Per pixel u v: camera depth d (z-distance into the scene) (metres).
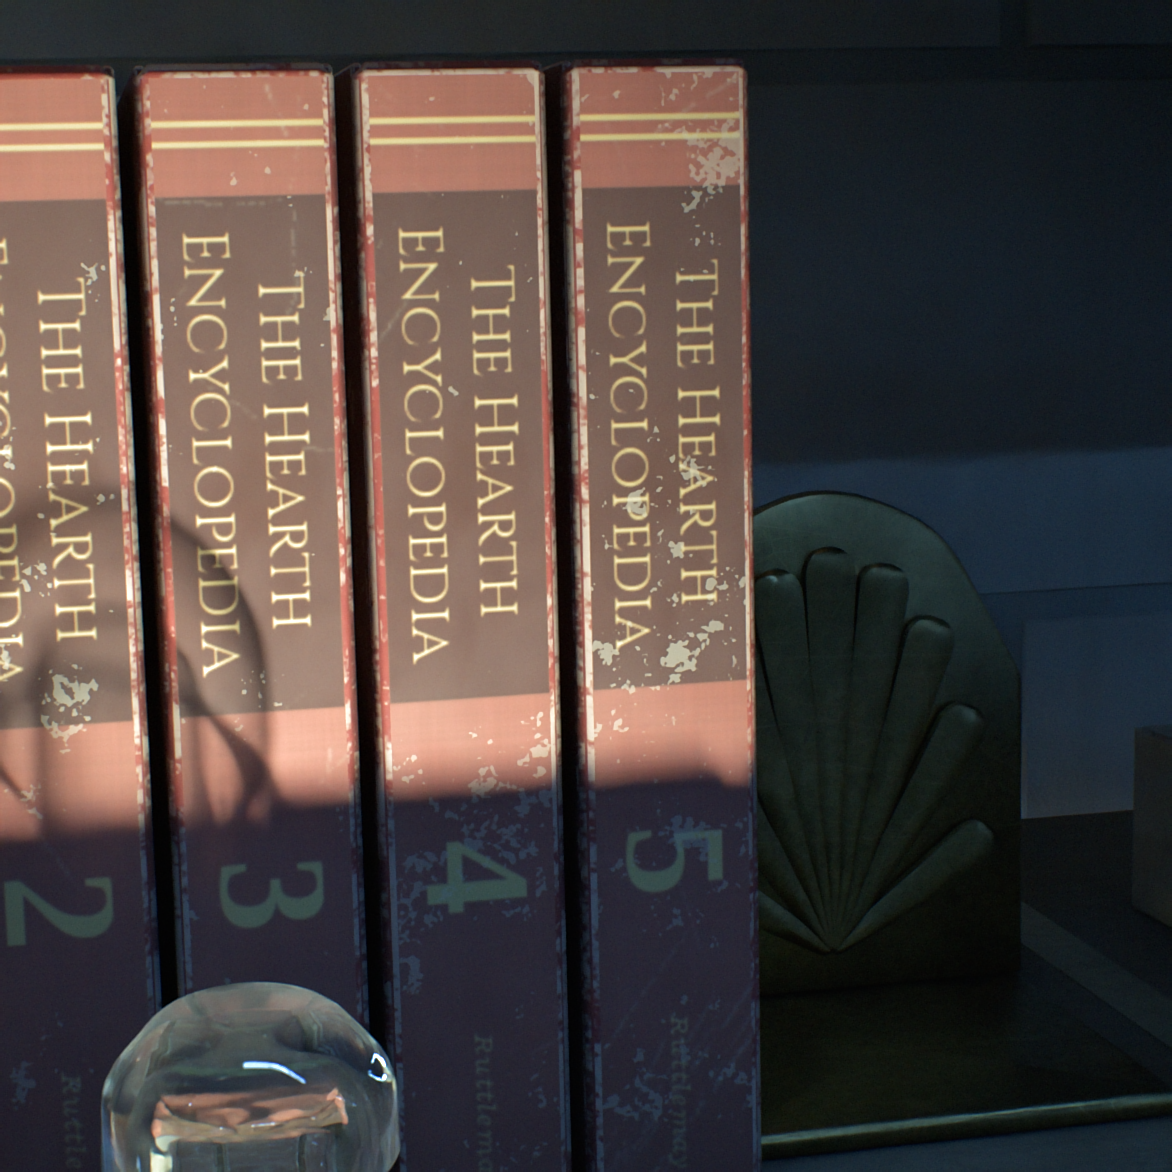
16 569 0.433
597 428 0.452
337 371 0.441
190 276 0.432
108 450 0.433
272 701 0.446
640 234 0.449
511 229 0.444
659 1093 0.473
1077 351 0.857
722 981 0.473
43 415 0.430
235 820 0.448
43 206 0.425
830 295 0.835
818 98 0.824
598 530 0.455
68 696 0.438
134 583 0.439
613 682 0.460
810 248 0.831
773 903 0.618
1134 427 0.866
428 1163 0.465
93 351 0.430
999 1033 0.592
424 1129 0.464
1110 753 0.882
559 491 0.466
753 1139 0.479
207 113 0.429
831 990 0.629
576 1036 0.479
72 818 0.441
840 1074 0.566
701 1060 0.474
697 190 0.450
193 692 0.443
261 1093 0.456
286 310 0.437
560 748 0.462
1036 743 0.876
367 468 0.446
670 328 0.453
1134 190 0.853
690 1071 0.474
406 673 0.451
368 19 0.789
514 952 0.463
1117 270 0.856
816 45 0.823
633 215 0.448
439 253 0.441
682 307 0.452
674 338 0.453
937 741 0.620
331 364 0.440
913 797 0.621
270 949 0.453
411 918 0.458
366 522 0.450
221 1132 0.455
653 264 0.450
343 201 0.457
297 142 0.433
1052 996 0.640
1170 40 0.848
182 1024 0.453
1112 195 0.852
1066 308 0.854
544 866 0.462
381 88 0.435
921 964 0.633
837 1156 0.533
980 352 0.849
